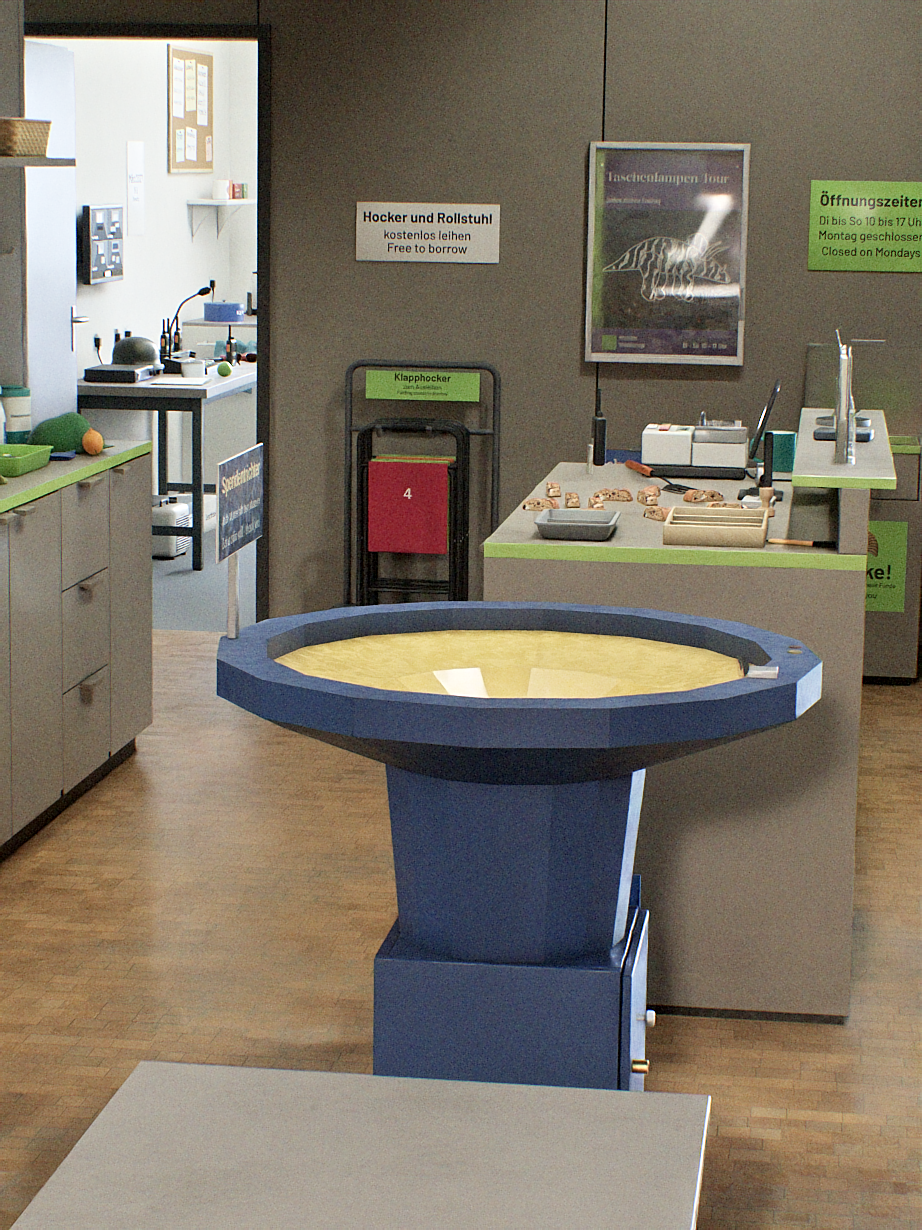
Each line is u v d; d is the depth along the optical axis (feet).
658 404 30.752
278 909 20.322
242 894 20.721
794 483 17.266
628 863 14.652
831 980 17.757
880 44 29.787
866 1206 14.699
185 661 30.286
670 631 15.663
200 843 22.244
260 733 26.547
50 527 21.999
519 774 13.757
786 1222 14.456
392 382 30.884
